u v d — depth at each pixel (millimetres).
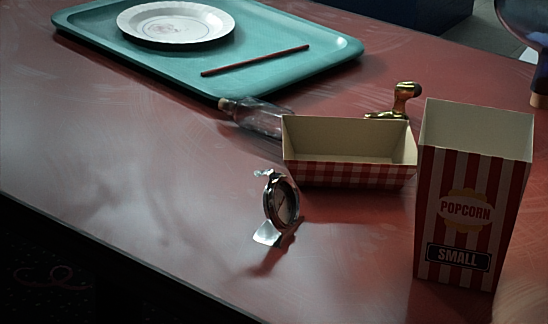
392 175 1001
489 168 806
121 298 1446
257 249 892
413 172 998
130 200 957
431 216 839
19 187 963
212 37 1359
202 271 853
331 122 1083
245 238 908
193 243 893
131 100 1177
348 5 3447
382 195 1005
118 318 1458
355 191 1009
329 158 1073
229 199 973
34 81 1208
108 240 887
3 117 1107
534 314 831
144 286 860
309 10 1552
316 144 1080
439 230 843
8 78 1210
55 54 1296
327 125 1083
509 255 916
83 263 901
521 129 852
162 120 1132
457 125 864
